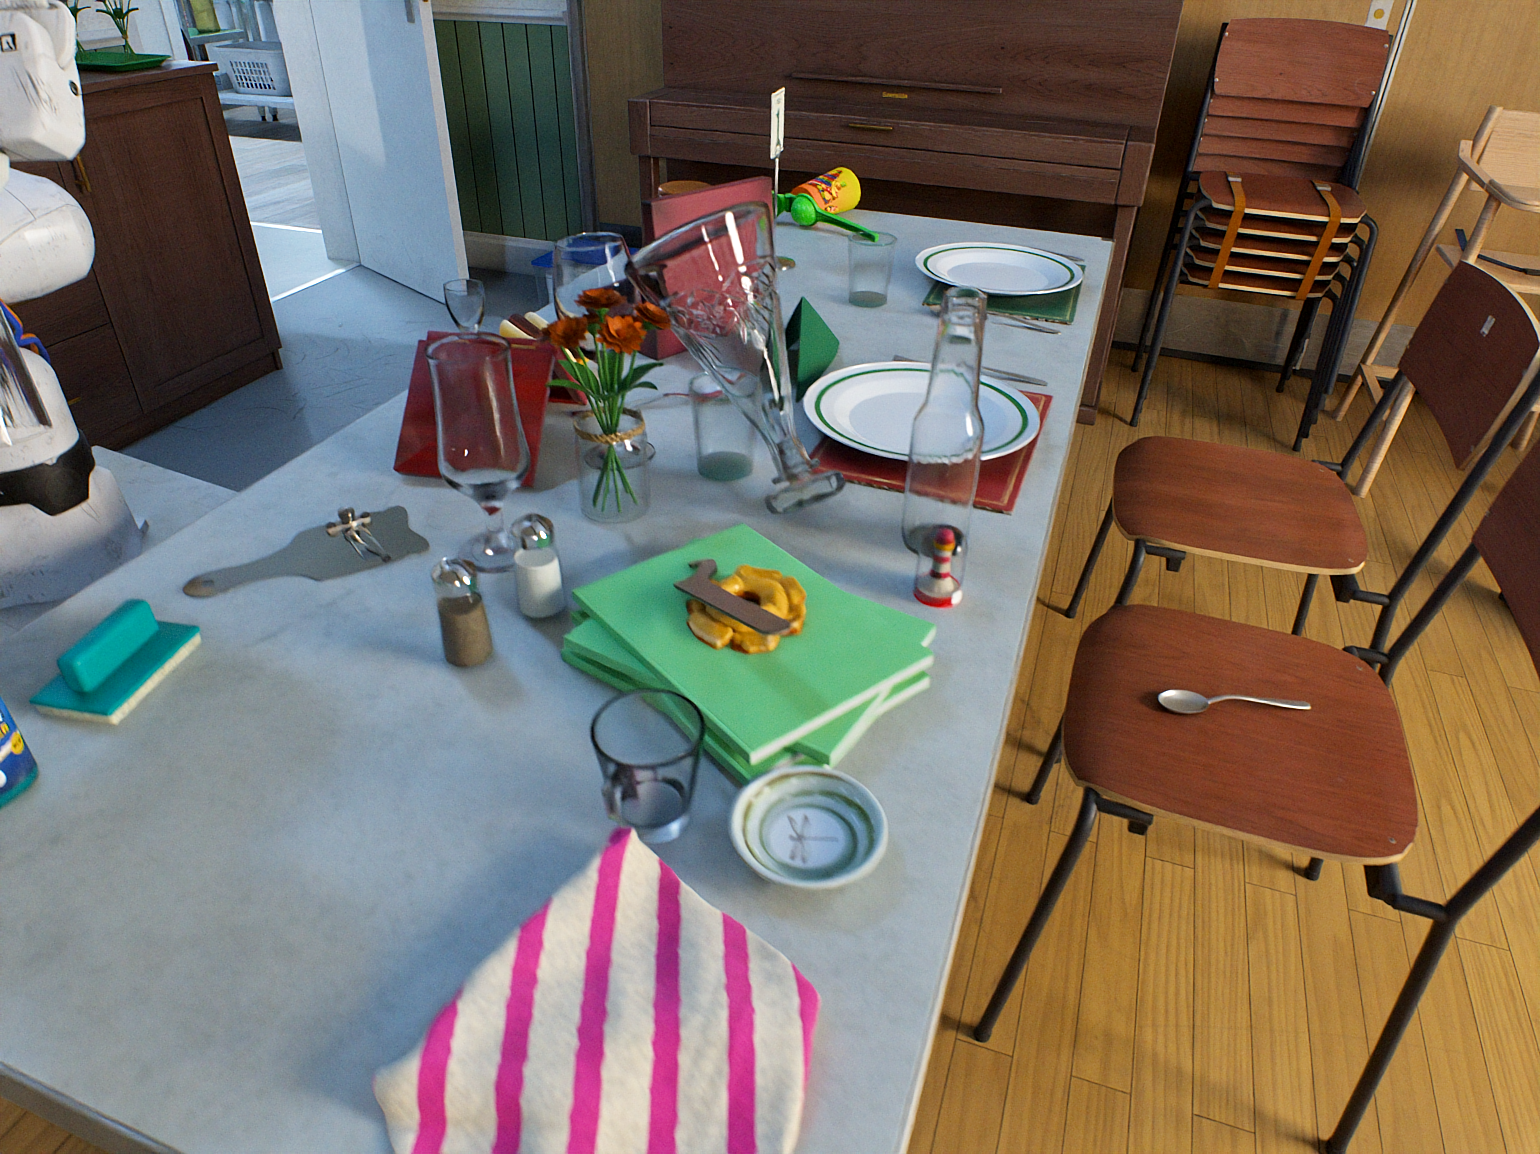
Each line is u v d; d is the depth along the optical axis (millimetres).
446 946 546
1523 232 2772
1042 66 2618
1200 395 3056
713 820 628
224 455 2591
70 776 644
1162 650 1258
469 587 708
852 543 905
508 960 514
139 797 630
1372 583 2201
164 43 4067
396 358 3162
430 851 601
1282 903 1473
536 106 3535
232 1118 464
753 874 593
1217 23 2766
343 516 896
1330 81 2530
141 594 815
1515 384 1215
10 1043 490
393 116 3317
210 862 589
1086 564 1990
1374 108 2525
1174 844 1565
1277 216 2440
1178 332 3249
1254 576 2214
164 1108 466
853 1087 485
